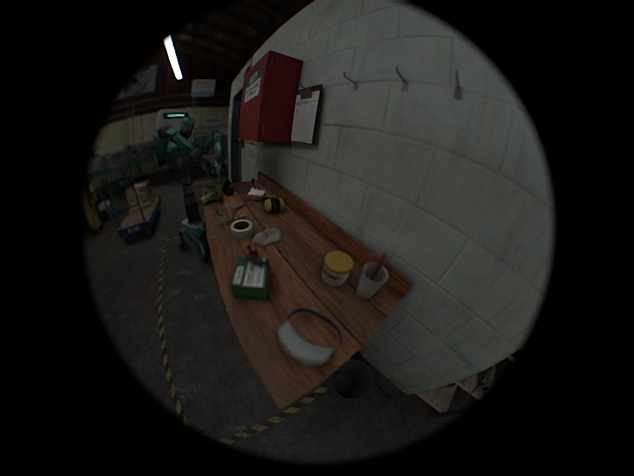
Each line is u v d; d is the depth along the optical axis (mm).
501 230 243
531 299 147
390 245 562
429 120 336
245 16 1247
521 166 162
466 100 225
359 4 249
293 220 920
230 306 410
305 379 275
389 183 510
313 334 391
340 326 423
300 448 333
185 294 1113
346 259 568
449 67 210
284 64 595
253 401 576
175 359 607
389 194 521
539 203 135
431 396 517
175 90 2765
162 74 2056
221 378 646
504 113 152
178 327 831
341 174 673
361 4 244
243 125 961
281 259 636
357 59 418
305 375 285
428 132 352
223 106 4265
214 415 394
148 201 1682
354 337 397
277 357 315
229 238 684
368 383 631
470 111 230
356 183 623
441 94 273
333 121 623
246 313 406
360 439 391
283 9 1143
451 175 338
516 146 159
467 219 326
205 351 771
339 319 444
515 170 180
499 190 232
